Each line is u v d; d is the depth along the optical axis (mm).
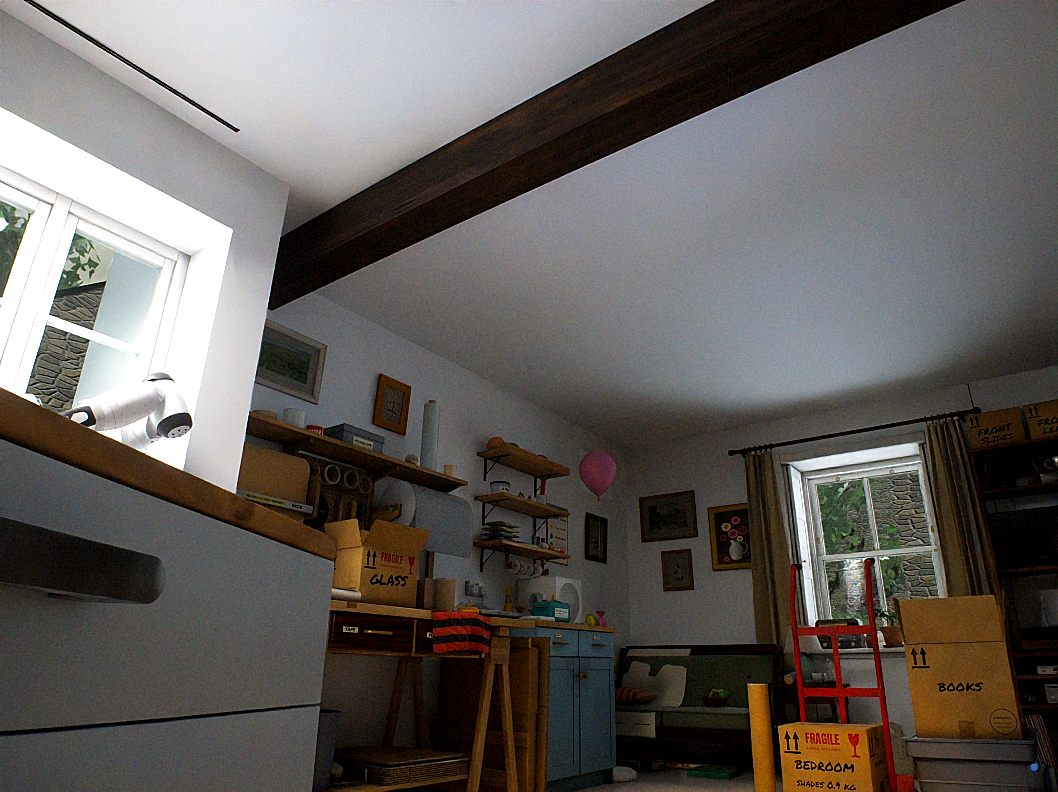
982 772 2173
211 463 2292
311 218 3032
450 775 2853
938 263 3263
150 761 377
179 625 412
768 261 3292
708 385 4757
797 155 2597
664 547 5625
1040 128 2403
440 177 2529
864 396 4898
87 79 2195
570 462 5371
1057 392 4286
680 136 2522
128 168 2258
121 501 369
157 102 2384
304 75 2276
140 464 387
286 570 549
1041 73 2170
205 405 2319
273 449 3247
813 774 2299
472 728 3420
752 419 5391
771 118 2423
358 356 3813
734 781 4064
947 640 2391
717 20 1949
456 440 4334
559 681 3745
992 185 2712
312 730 577
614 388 4837
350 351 3772
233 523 485
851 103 2341
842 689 2808
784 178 2724
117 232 2487
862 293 3549
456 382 4454
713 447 5639
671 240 3148
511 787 3088
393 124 2490
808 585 5008
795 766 2344
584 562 5234
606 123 2188
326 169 2725
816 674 4218
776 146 2555
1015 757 2117
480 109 2417
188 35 2117
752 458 5274
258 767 489
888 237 3077
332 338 3687
